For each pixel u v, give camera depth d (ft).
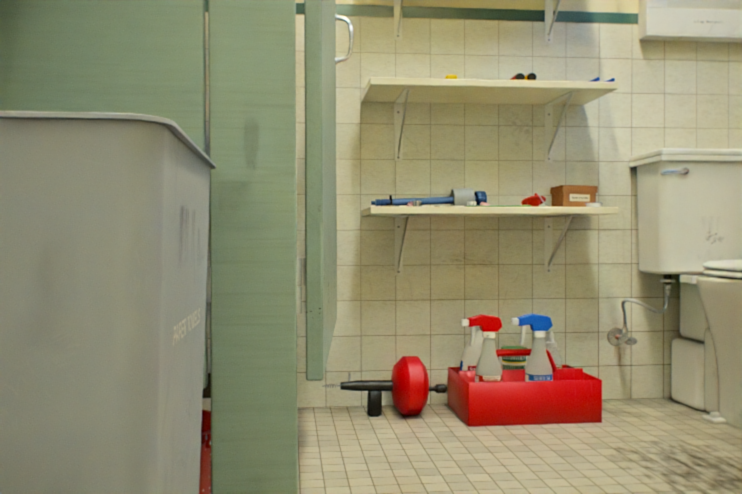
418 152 7.399
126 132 1.813
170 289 2.069
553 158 7.545
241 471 3.350
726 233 7.055
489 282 7.497
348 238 7.341
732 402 6.517
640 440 6.081
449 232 7.446
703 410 7.092
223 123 3.316
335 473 5.238
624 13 7.595
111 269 1.824
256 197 3.337
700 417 6.867
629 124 7.623
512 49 7.482
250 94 3.326
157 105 3.294
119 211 1.820
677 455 5.653
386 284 7.388
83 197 1.808
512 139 7.497
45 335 1.816
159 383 1.943
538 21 7.505
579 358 7.609
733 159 6.999
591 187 7.241
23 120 1.784
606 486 4.943
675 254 7.009
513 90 6.811
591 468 5.336
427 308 7.435
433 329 7.445
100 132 1.804
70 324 1.821
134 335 1.851
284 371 3.363
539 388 6.603
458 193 7.186
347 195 7.333
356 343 7.367
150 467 1.913
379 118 7.353
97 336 1.829
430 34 7.392
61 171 1.799
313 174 3.508
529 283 7.541
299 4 7.250
